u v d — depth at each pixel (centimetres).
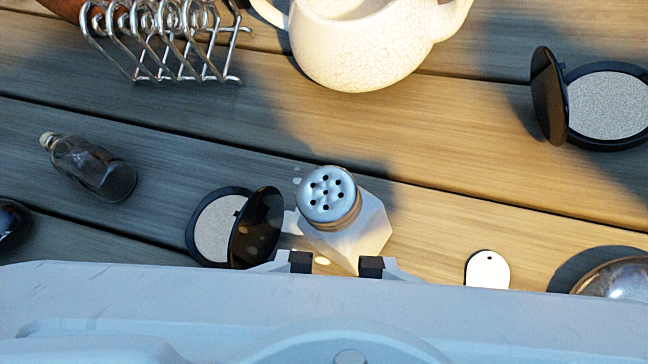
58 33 58.5
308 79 47.7
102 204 47.2
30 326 12.1
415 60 41.4
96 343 9.3
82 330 12.4
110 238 45.4
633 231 35.6
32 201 49.2
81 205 47.7
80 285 14.1
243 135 46.7
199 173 46.1
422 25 40.3
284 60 49.4
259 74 49.4
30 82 56.2
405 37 39.6
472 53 44.5
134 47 54.9
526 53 43.2
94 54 55.8
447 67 44.5
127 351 9.1
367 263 19.7
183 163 47.0
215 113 48.6
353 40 38.9
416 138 42.3
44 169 50.5
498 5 45.9
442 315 13.7
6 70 57.7
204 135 48.1
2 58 58.7
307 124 45.6
